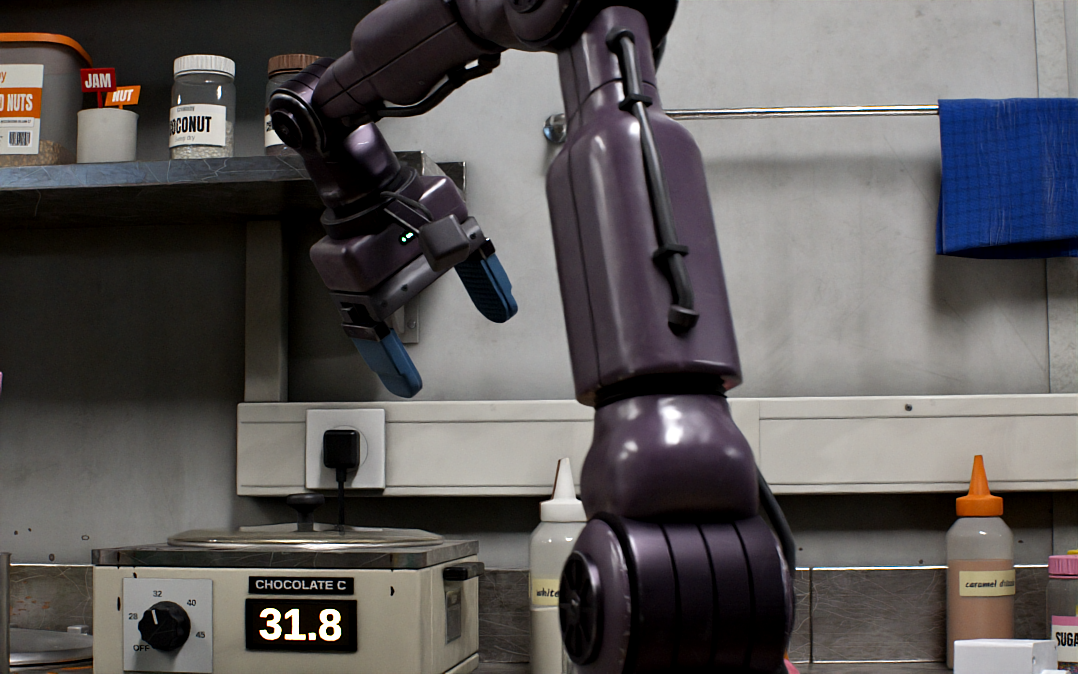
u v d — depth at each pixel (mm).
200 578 1322
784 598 677
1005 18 1764
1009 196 1681
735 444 692
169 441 1830
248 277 1799
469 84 1825
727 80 1793
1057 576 1458
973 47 1765
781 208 1775
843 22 1784
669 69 1801
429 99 951
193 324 1838
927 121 1764
